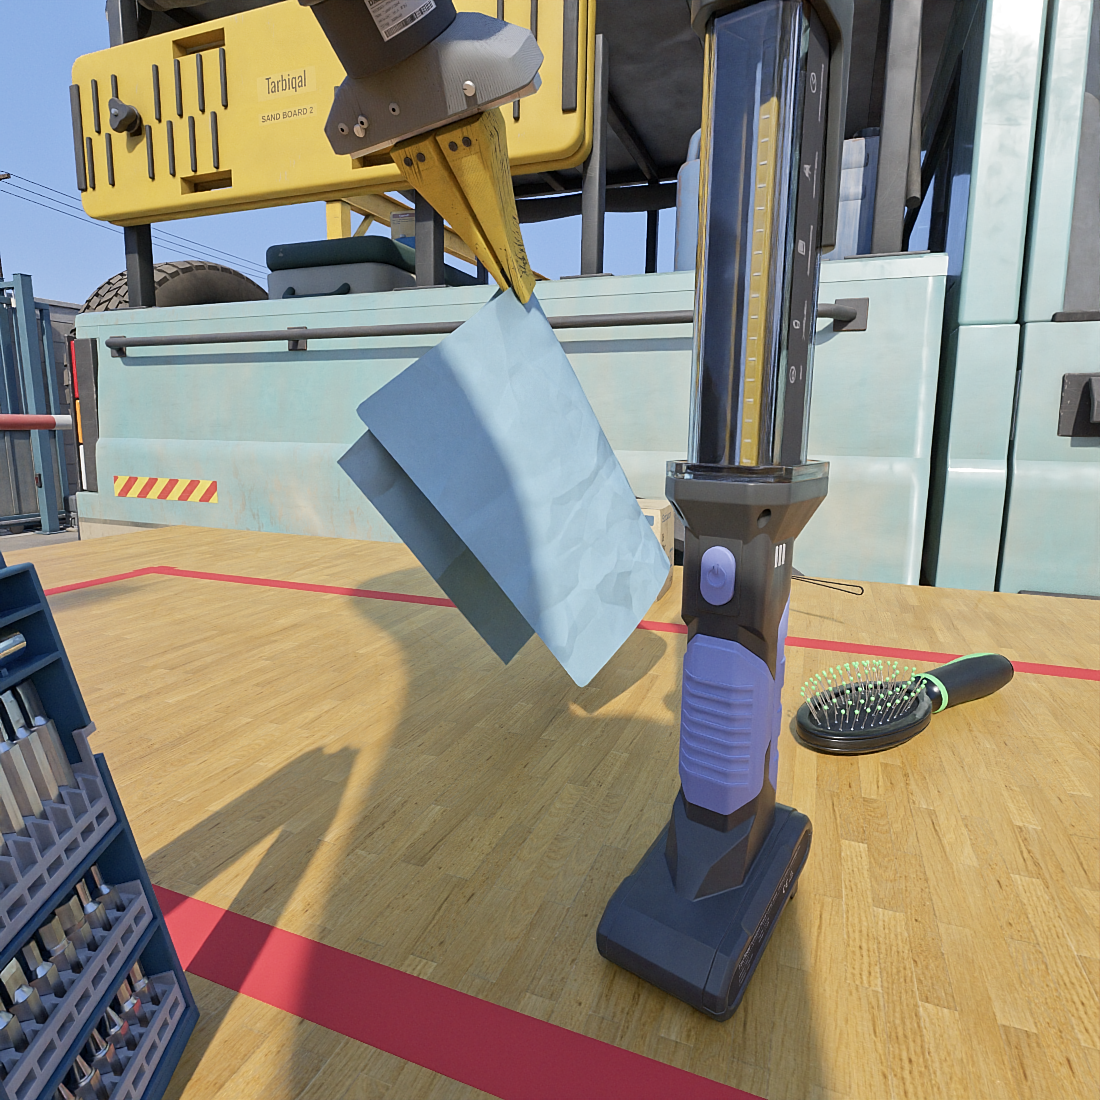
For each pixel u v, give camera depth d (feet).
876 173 3.284
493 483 1.300
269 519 4.529
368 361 4.174
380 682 1.744
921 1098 0.678
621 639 1.436
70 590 2.638
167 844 1.071
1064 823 1.153
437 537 1.410
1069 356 2.887
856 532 3.233
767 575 0.780
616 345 3.613
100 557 3.275
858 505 3.215
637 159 8.111
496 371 1.304
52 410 21.813
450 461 1.271
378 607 2.446
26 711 0.648
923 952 0.867
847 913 0.935
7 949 0.536
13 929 0.547
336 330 4.034
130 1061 0.651
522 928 0.901
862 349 3.188
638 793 1.233
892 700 1.404
